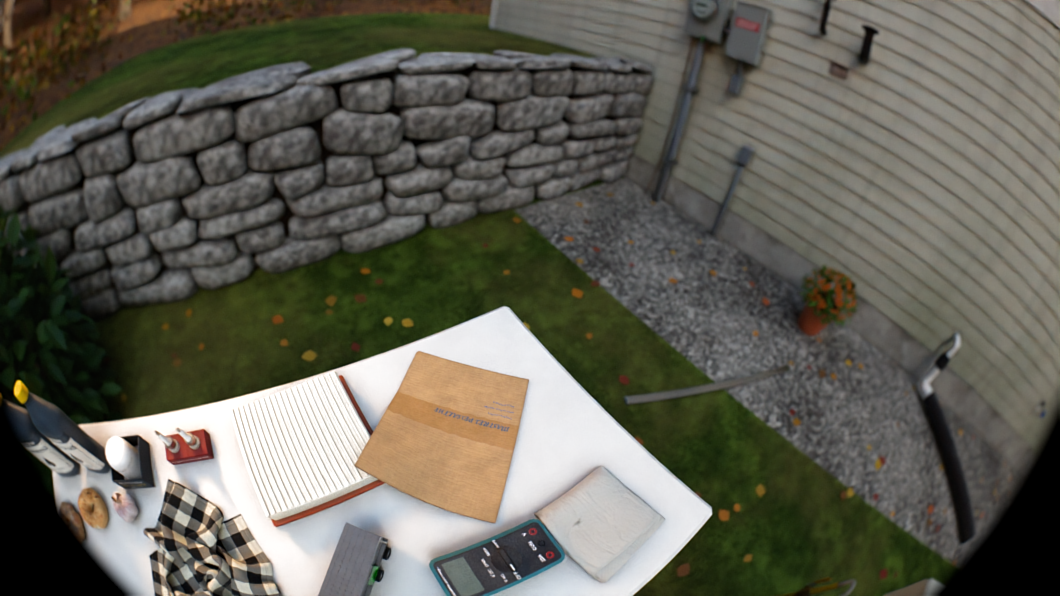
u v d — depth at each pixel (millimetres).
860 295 1590
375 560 248
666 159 2659
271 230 1452
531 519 348
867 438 936
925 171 1158
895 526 419
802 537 613
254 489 287
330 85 1397
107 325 807
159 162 929
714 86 2265
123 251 874
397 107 1690
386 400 509
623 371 1424
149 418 276
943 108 987
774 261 2131
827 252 1785
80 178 646
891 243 1398
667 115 2646
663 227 2505
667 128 2675
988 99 694
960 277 958
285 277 1552
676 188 2728
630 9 2646
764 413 1199
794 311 1812
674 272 2070
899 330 1330
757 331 1664
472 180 2095
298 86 1274
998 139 675
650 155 2863
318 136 1493
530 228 2287
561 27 3323
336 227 1656
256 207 1358
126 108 772
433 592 240
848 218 1642
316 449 365
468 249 2023
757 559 593
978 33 639
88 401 336
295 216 1564
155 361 846
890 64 1222
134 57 2619
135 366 759
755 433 1113
